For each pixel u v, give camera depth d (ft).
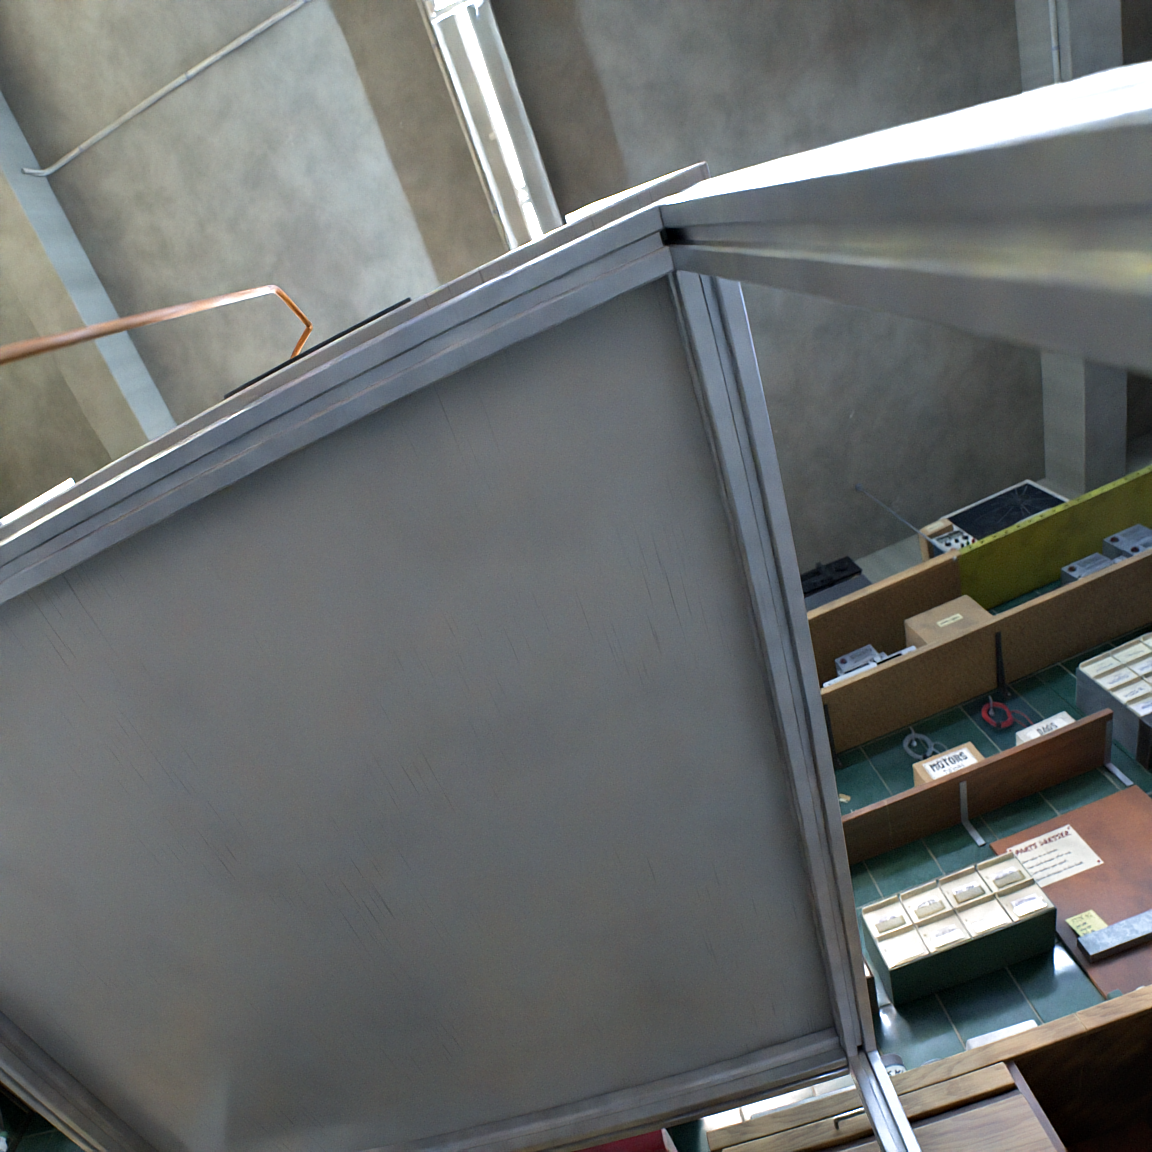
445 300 1.519
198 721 1.989
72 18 7.280
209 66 7.540
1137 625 6.881
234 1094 2.853
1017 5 7.264
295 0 7.296
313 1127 2.969
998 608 8.103
